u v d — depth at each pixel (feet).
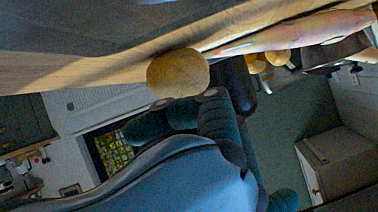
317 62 1.806
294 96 6.321
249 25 0.918
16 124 9.902
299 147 5.951
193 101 0.420
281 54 1.715
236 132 0.326
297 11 0.974
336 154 4.730
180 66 0.777
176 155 0.269
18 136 9.800
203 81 0.801
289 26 1.071
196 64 0.786
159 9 0.408
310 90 6.255
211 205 0.261
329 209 4.135
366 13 1.082
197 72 0.784
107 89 11.040
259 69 2.236
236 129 0.333
